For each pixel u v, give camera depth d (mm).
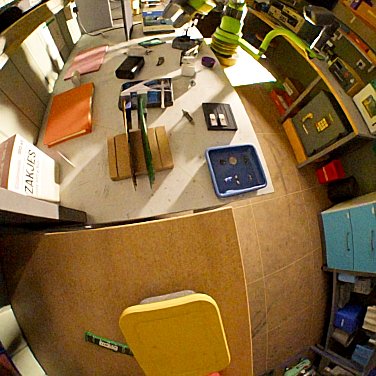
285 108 1460
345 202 1050
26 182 202
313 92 1354
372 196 698
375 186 810
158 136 354
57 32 306
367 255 572
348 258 753
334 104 796
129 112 286
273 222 1144
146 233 208
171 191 348
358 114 649
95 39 497
